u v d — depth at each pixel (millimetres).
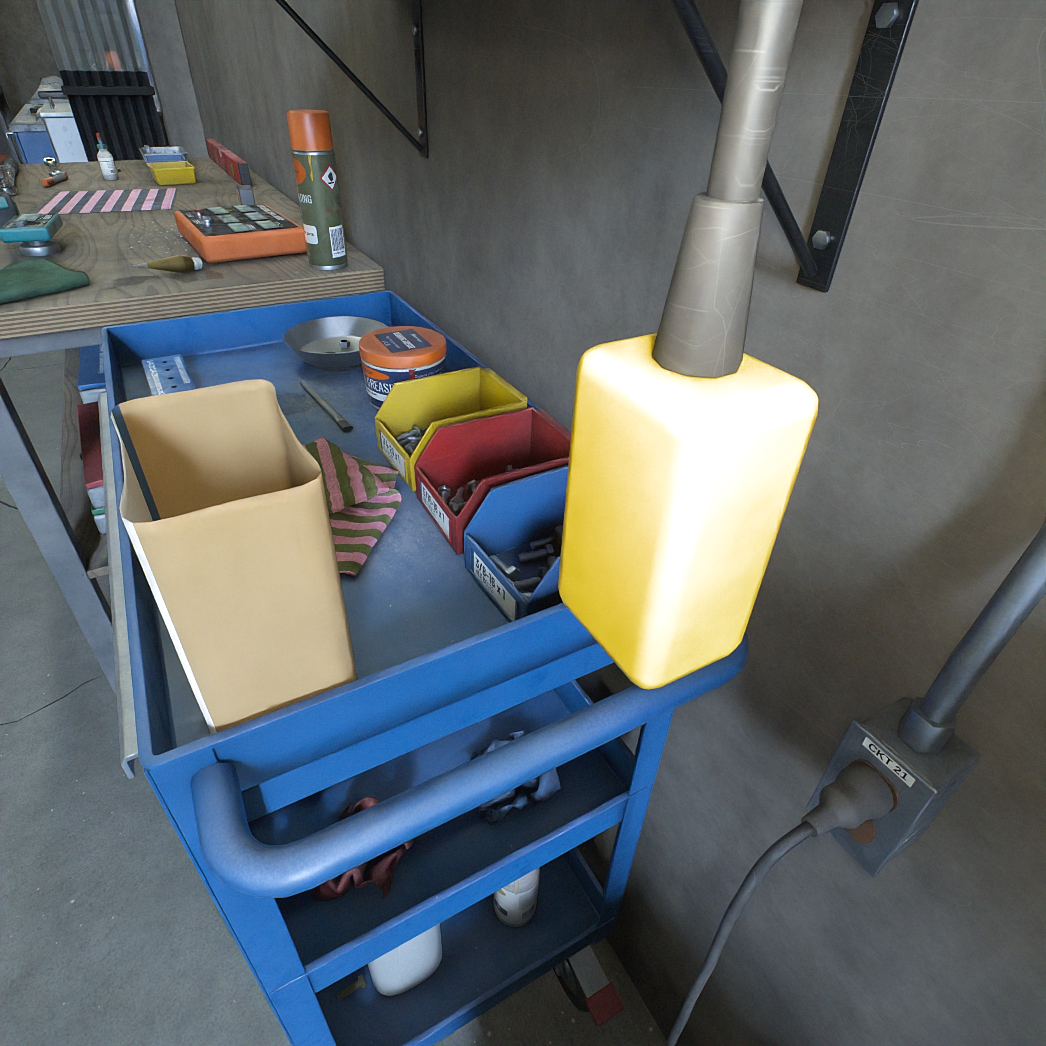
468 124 757
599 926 891
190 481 431
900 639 432
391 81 917
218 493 444
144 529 291
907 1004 514
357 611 528
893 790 401
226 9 1738
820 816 392
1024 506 344
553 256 674
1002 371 337
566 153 609
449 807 359
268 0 1359
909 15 328
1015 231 316
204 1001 991
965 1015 467
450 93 776
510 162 699
